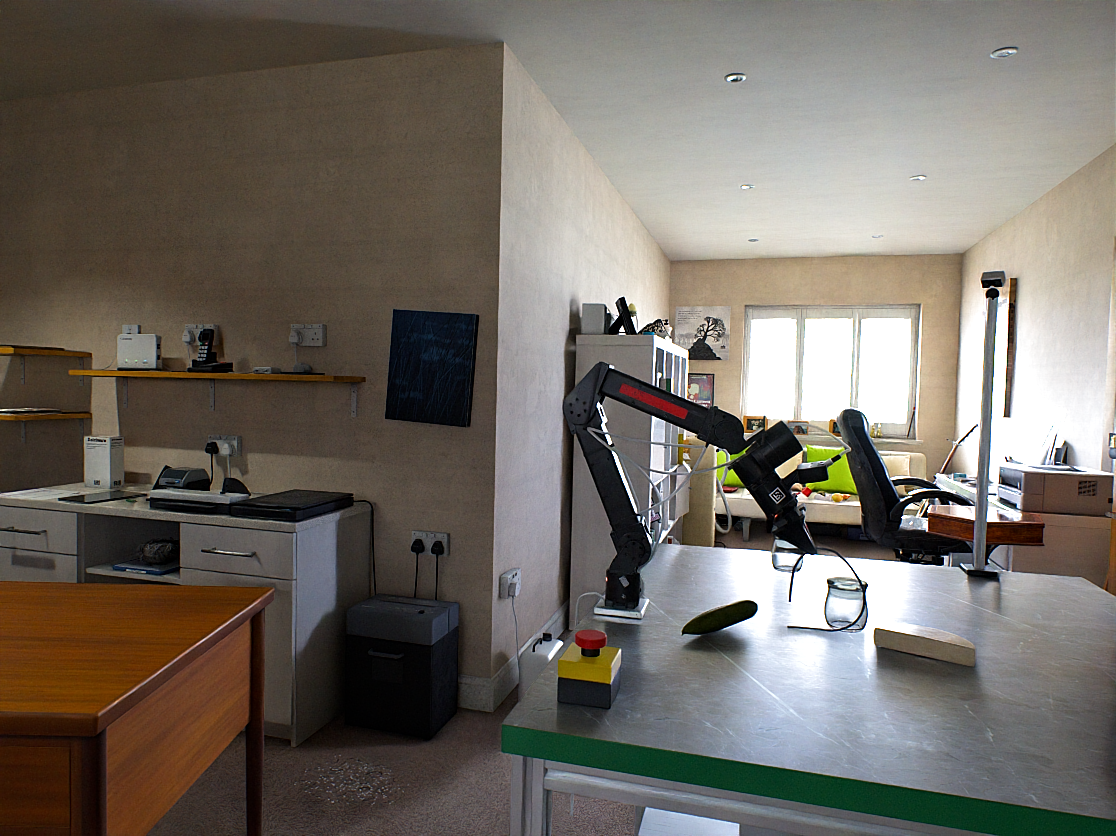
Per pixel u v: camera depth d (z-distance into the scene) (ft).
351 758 7.748
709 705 2.974
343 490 9.478
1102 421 11.659
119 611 5.137
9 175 10.918
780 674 3.319
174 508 8.373
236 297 9.844
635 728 2.757
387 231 9.167
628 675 3.264
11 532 8.953
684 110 10.647
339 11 8.039
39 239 10.795
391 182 9.128
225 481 9.374
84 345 10.623
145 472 10.387
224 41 8.822
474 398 8.911
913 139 11.622
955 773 2.485
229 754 7.774
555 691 3.074
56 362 10.785
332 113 9.331
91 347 10.587
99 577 8.935
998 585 4.982
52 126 10.650
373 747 7.998
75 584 5.773
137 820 4.130
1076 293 12.842
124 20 8.361
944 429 21.059
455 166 8.876
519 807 2.795
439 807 6.896
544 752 2.725
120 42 8.915
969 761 2.570
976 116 10.604
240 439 9.856
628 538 4.116
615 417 11.680
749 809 2.580
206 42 8.860
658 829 5.384
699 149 12.358
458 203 8.882
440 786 7.256
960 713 2.957
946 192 14.602
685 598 4.490
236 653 5.384
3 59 9.480
